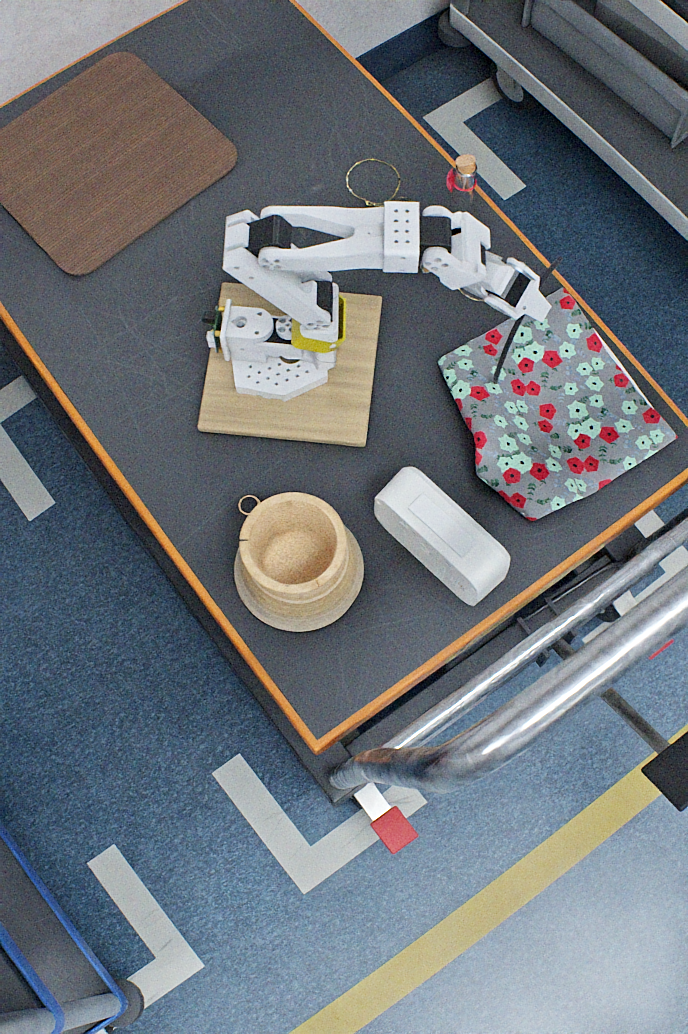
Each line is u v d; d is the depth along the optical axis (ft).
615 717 5.529
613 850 5.354
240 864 5.351
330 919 5.279
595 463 4.103
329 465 4.128
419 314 4.289
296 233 4.388
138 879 5.330
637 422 4.150
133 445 4.154
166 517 4.079
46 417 5.973
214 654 5.628
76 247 4.364
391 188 4.442
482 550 3.782
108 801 5.433
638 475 4.112
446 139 6.427
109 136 4.507
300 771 5.471
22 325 4.291
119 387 4.216
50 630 5.663
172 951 5.236
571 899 5.293
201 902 5.302
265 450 4.145
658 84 5.379
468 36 5.948
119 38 4.672
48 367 4.242
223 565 4.030
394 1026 5.138
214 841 5.381
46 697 5.572
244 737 5.517
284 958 5.229
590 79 5.802
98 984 4.596
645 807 5.408
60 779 5.462
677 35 4.642
